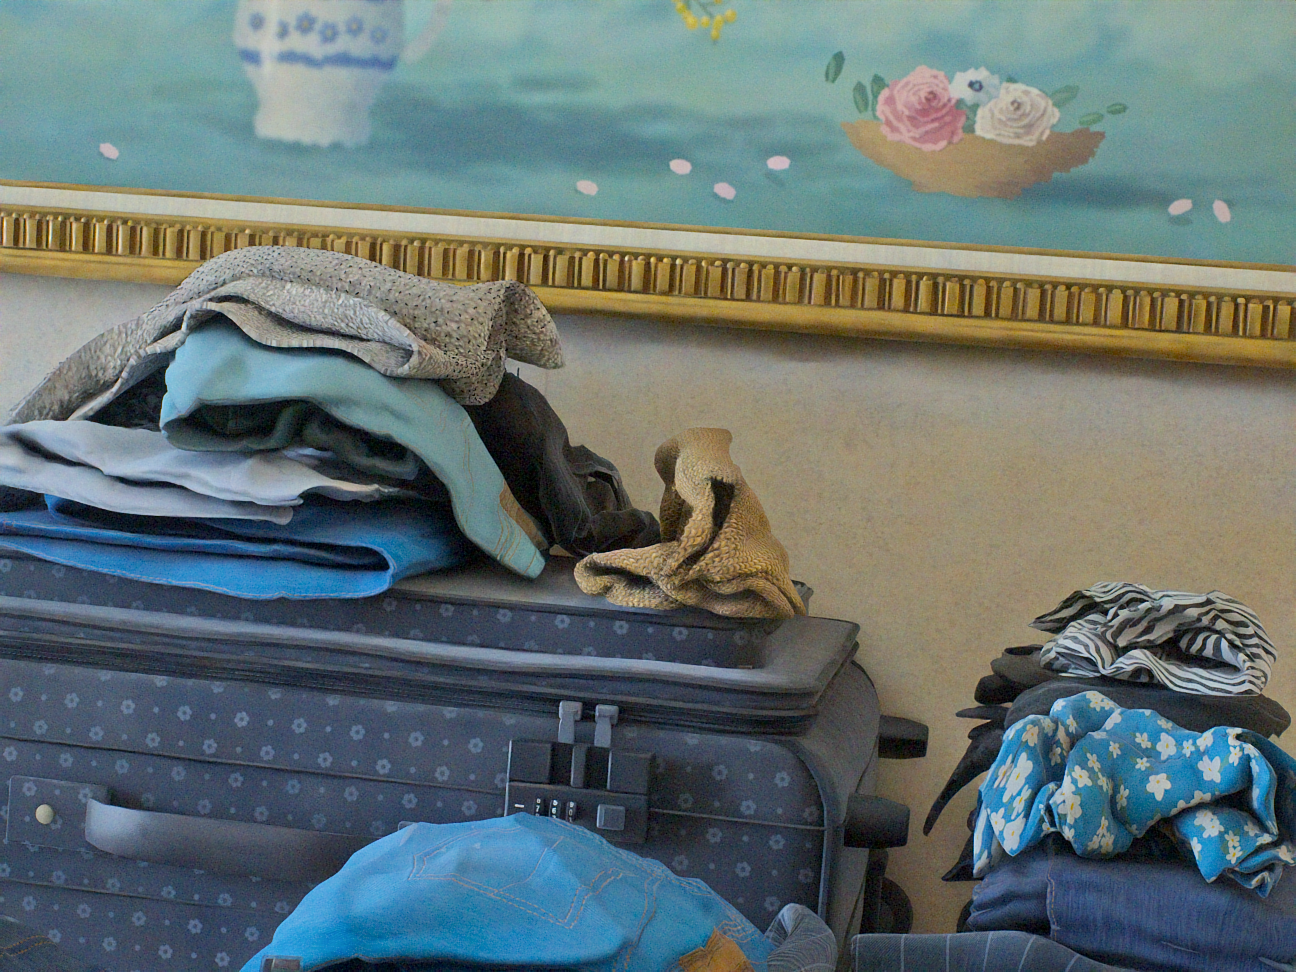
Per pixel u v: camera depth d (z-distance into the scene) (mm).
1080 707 1183
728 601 1243
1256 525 1598
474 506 1350
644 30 1644
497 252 1656
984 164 1603
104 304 1752
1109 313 1574
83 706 1267
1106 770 1142
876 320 1597
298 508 1374
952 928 1648
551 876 980
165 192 1711
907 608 1646
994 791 1132
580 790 1203
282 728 1246
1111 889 1106
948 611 1640
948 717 1643
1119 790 1135
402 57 1679
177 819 1218
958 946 1097
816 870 1199
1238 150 1570
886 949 1111
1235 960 1087
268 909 1244
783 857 1198
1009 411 1627
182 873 1255
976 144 1603
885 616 1649
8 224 1722
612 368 1680
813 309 1610
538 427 1476
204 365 1328
